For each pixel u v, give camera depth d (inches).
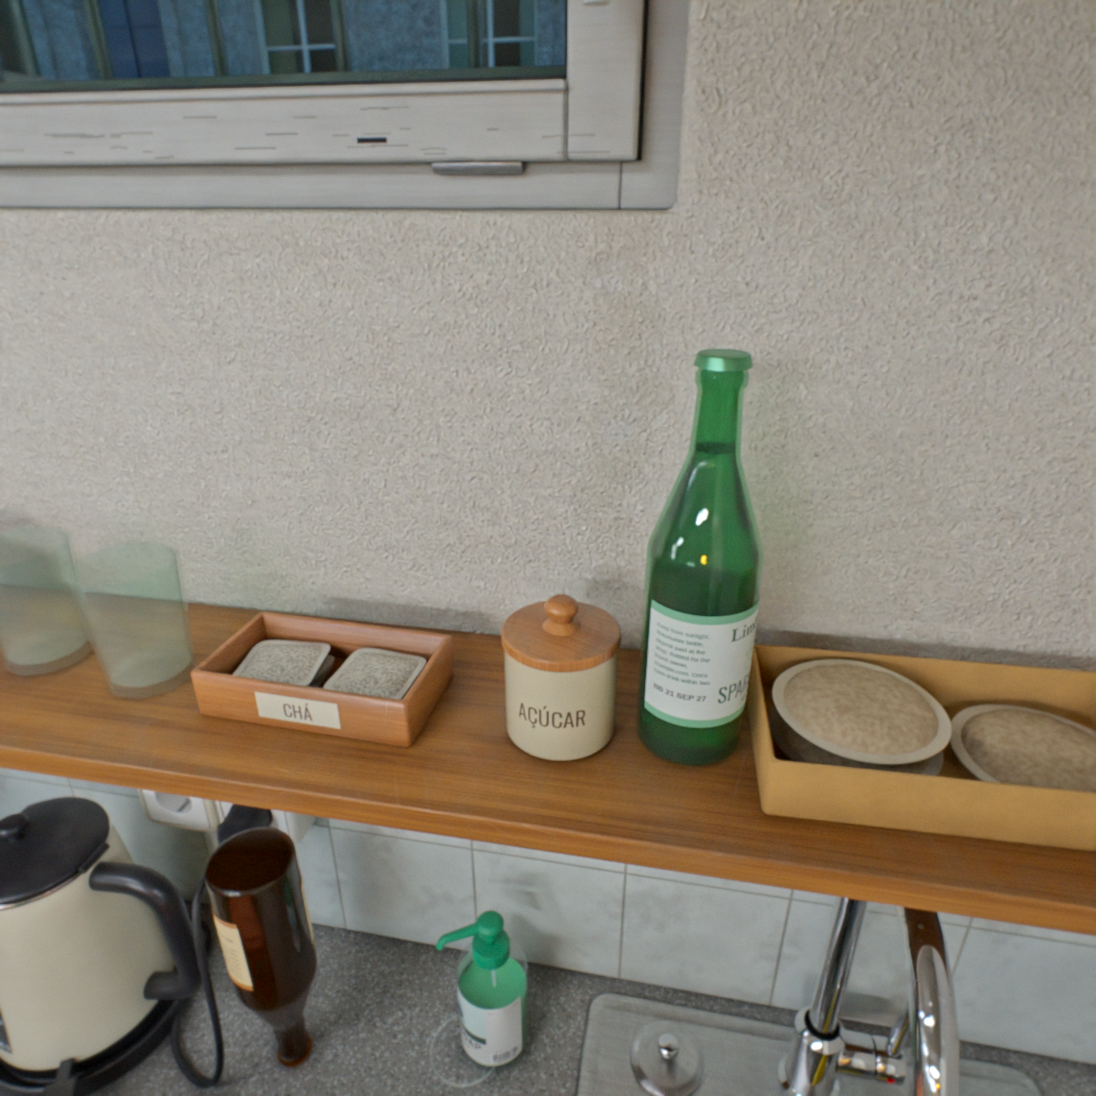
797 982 28.07
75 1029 25.44
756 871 16.04
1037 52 15.66
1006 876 15.49
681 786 17.87
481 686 21.55
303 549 24.51
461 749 19.07
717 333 19.22
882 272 17.92
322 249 20.26
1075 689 19.71
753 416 19.93
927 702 18.25
